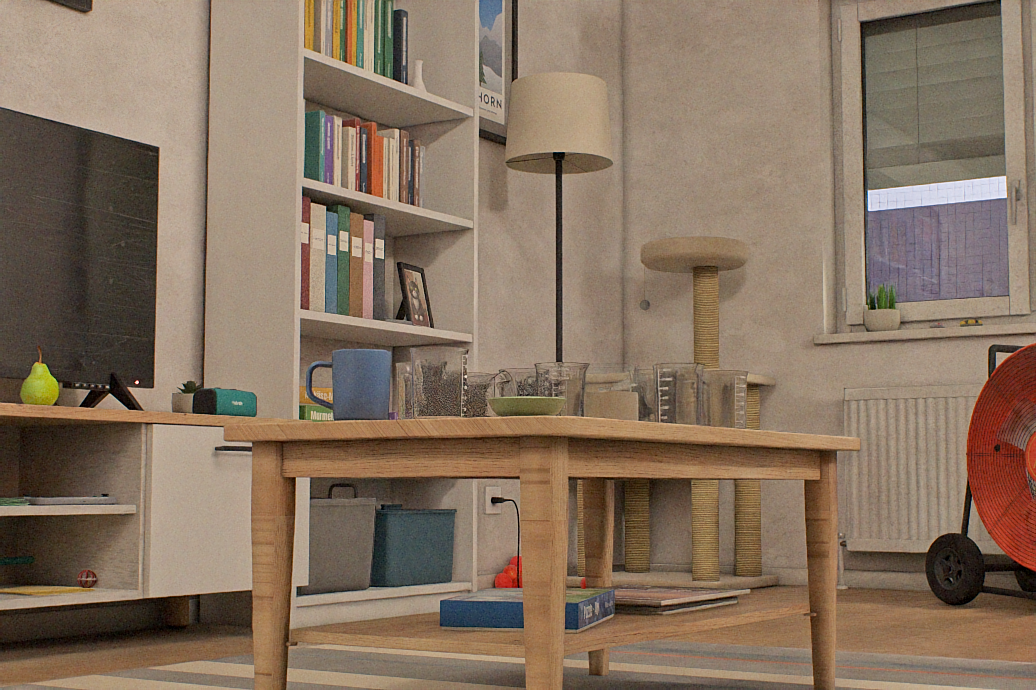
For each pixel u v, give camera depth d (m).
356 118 4.138
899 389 5.134
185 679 2.719
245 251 3.899
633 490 5.616
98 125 3.712
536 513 1.836
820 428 5.412
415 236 4.590
